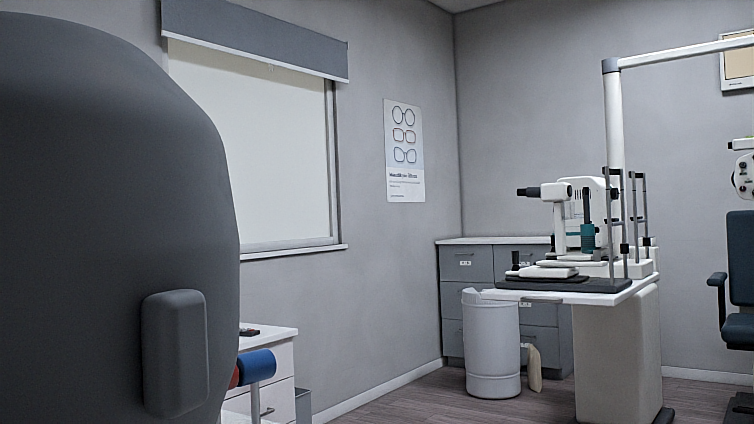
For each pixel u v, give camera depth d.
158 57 2.525
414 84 4.269
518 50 4.488
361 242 3.665
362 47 3.758
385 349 3.832
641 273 2.491
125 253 0.182
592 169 4.180
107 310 0.177
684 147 3.835
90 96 0.183
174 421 0.203
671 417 3.071
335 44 3.426
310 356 3.239
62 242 0.169
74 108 0.177
